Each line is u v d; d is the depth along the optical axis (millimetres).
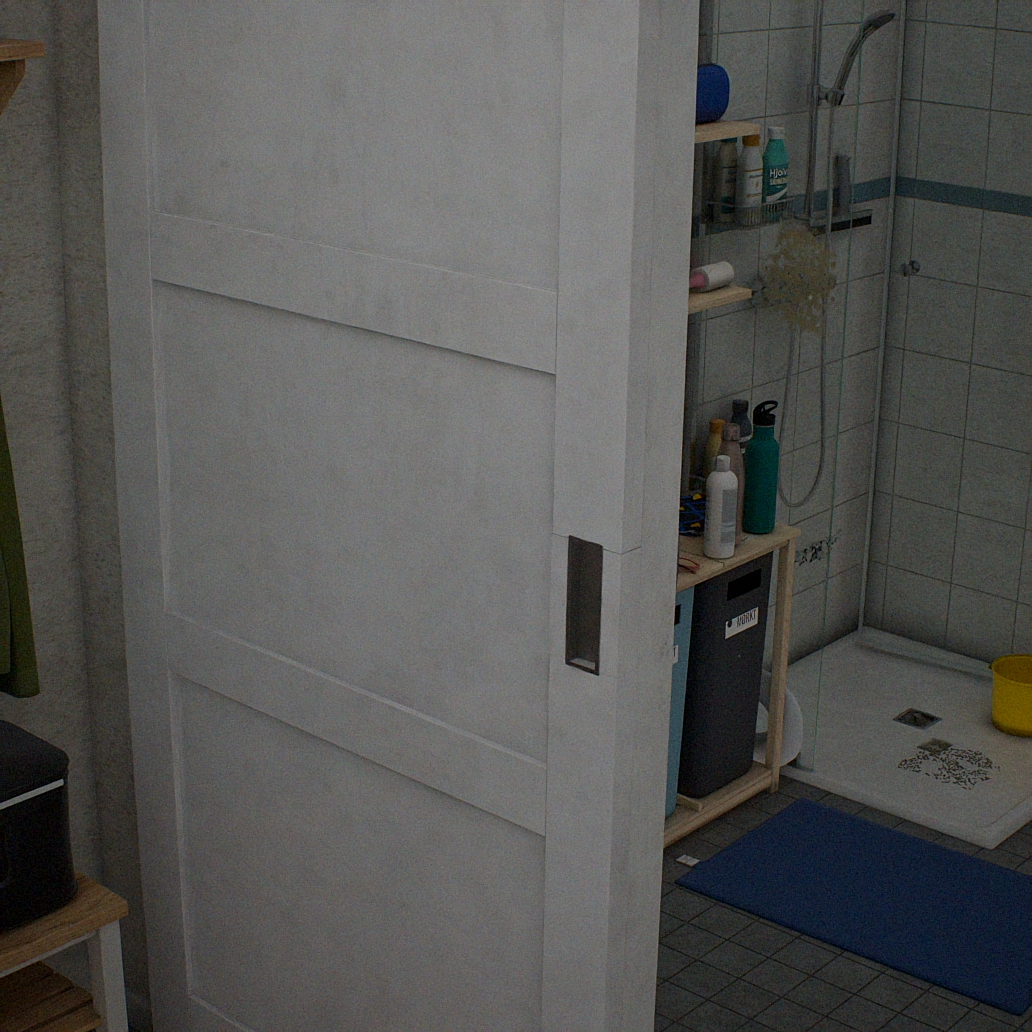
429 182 2405
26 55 2626
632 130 2161
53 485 3142
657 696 2511
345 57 2453
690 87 2276
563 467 2349
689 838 4182
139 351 2868
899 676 5004
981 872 4031
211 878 3084
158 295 2824
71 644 3243
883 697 4878
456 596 2544
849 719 4751
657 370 2351
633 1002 2642
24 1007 3066
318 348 2614
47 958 3349
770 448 4077
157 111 2731
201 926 3139
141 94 2729
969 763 4520
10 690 3011
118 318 2885
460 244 2394
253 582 2827
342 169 2503
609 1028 2544
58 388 3106
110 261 2866
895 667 5060
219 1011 3159
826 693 4897
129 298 2855
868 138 4799
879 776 4453
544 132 2262
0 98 2692
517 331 2349
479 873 2642
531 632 2467
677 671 4018
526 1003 2641
